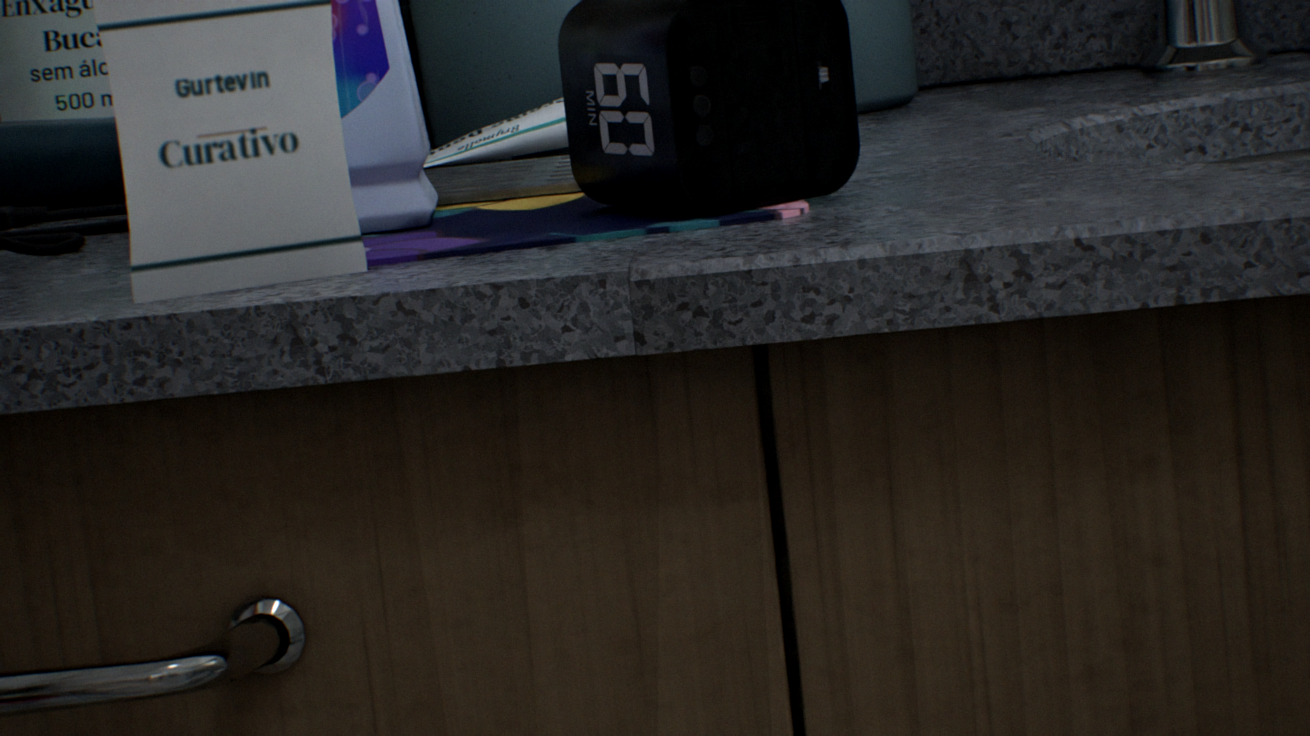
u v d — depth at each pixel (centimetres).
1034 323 84.8
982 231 83.3
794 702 88.8
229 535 86.9
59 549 87.3
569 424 85.9
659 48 89.9
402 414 86.1
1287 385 84.7
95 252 99.9
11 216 109.3
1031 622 86.1
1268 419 84.9
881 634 86.4
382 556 86.8
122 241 102.1
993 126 109.1
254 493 86.7
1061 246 82.5
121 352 84.4
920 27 125.8
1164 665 86.0
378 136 94.9
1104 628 86.0
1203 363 84.7
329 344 84.0
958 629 86.2
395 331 83.9
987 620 86.1
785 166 92.0
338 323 83.9
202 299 86.1
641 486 86.0
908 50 119.7
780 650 86.5
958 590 86.1
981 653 86.3
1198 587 85.7
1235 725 86.2
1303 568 85.4
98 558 87.2
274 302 84.0
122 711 87.9
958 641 86.3
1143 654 86.0
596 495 86.1
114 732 88.0
